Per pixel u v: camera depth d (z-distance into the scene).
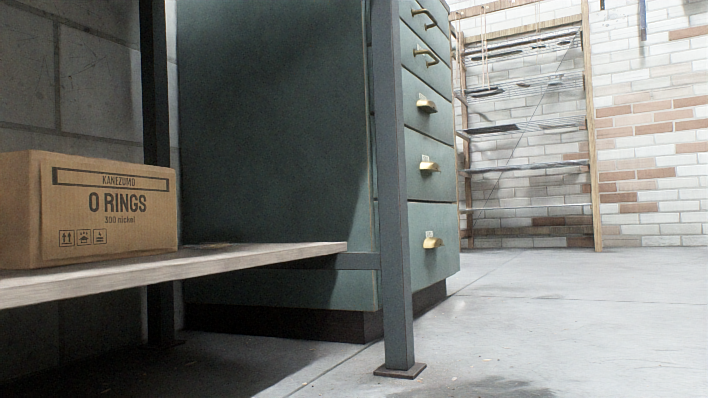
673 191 3.249
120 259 0.637
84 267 0.525
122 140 1.088
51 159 0.550
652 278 1.803
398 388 0.740
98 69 1.043
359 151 1.004
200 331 1.198
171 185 0.739
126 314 1.071
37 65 0.931
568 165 3.430
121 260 0.616
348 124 1.016
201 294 1.186
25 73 0.911
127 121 1.100
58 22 0.973
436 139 1.403
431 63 1.331
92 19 1.038
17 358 0.872
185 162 1.216
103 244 0.612
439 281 1.405
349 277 1.010
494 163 3.757
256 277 1.115
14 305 0.379
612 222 3.402
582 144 3.491
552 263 2.450
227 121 1.159
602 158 3.435
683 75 3.238
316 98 1.052
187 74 1.218
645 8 3.195
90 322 0.996
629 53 3.375
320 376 0.825
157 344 1.042
